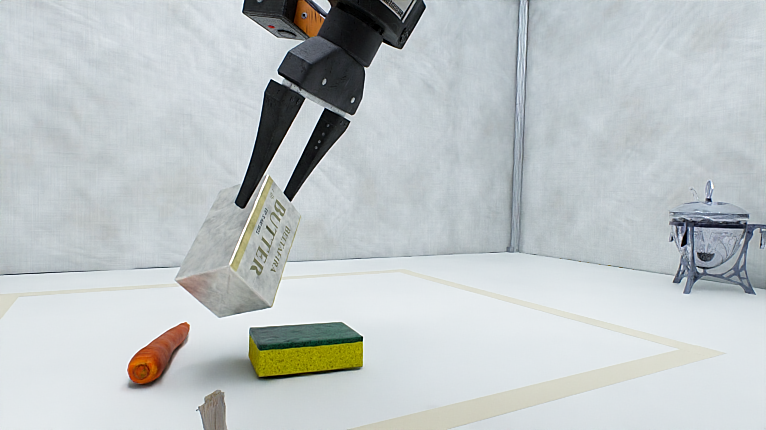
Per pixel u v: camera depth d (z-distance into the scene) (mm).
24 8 923
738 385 450
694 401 410
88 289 805
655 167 1192
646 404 401
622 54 1278
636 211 1237
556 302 802
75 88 970
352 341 460
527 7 1548
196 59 1079
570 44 1415
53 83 953
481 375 458
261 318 647
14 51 918
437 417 367
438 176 1433
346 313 688
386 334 587
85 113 979
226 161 1125
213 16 1095
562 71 1437
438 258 1358
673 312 750
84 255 989
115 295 765
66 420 347
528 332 613
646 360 514
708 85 1096
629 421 369
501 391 421
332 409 376
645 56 1218
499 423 360
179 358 482
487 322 658
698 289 965
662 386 442
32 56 934
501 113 1553
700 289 965
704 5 1102
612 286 973
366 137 1309
